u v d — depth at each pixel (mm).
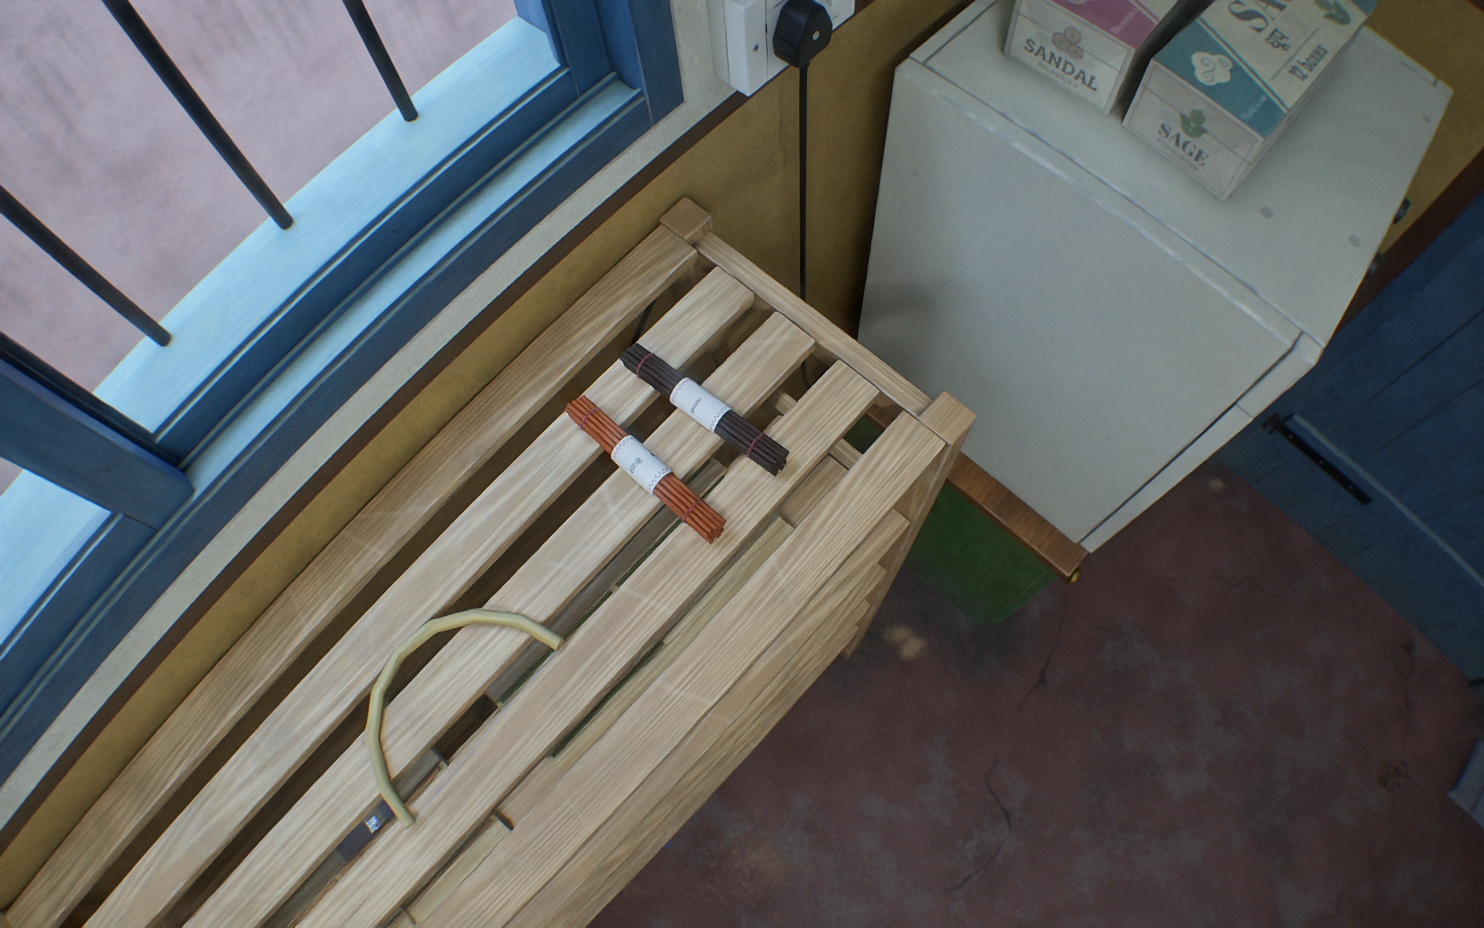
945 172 803
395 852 530
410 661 774
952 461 701
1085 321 818
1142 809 1575
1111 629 1706
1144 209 681
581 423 617
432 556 603
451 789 545
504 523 610
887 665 1699
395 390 579
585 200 612
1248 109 615
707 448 626
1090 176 692
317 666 575
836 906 1537
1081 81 704
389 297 534
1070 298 809
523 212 568
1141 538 1771
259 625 586
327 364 513
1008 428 1095
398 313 533
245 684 571
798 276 1036
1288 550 1748
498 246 571
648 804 726
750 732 1127
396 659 568
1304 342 633
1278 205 681
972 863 1556
